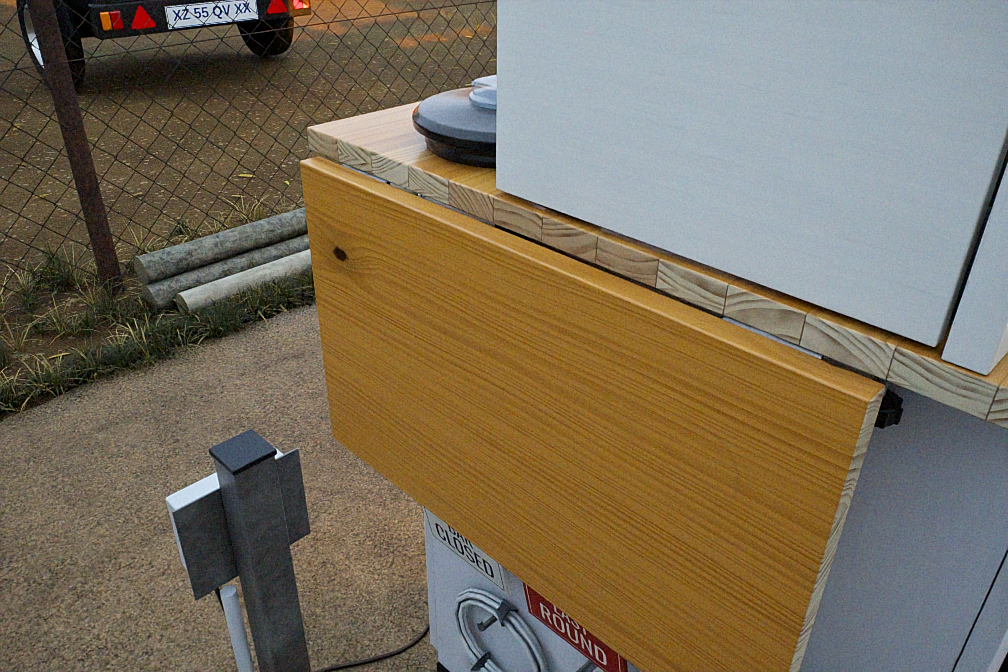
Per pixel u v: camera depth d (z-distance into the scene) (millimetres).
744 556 488
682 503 509
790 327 434
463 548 931
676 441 494
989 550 526
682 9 417
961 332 373
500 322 575
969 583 545
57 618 1391
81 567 1491
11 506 1628
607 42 457
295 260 2469
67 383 1973
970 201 353
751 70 402
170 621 1388
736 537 487
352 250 683
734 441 461
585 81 478
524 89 515
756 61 399
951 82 341
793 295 431
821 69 378
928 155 358
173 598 1431
